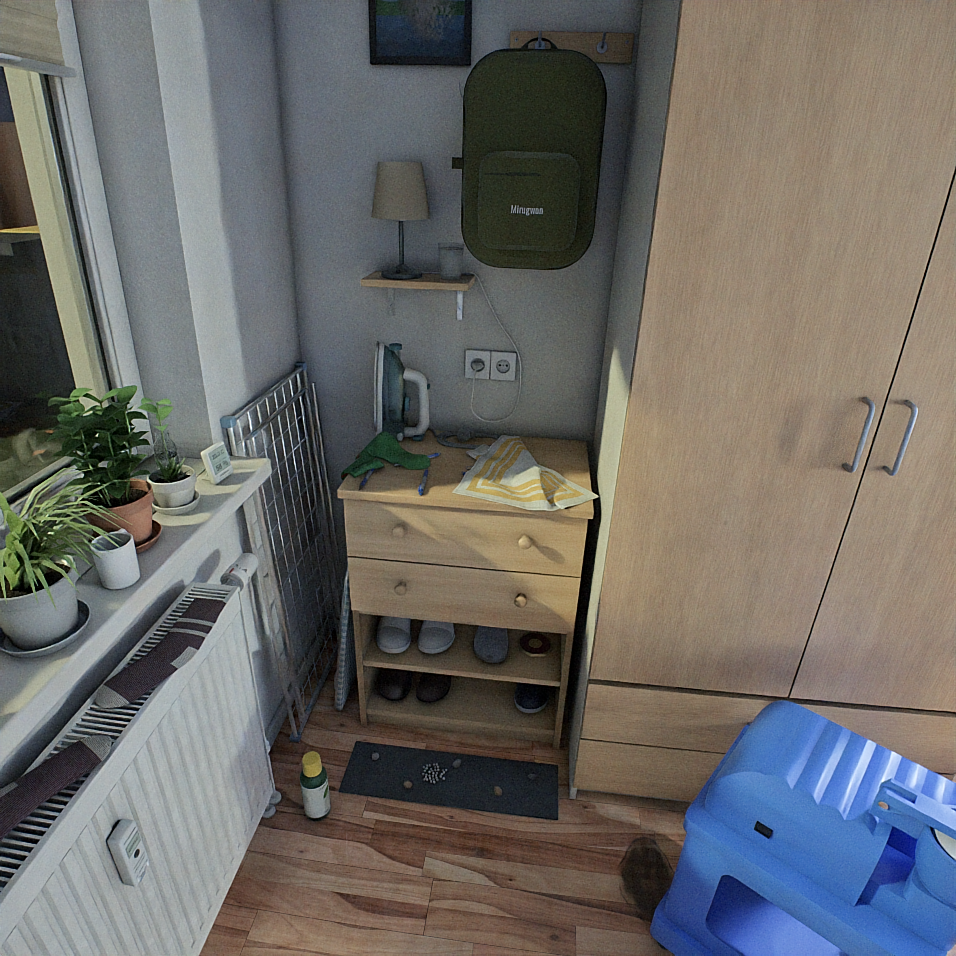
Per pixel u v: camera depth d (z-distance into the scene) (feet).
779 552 4.096
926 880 3.017
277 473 5.622
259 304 4.995
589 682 4.787
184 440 4.466
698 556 4.181
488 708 6.051
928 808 3.040
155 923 3.299
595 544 5.025
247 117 4.525
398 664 5.705
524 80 4.203
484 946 4.333
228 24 4.138
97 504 3.324
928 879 3.000
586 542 5.819
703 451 3.863
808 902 3.316
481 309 5.573
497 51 4.224
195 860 3.721
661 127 3.260
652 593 4.348
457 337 5.707
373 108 4.983
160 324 4.108
